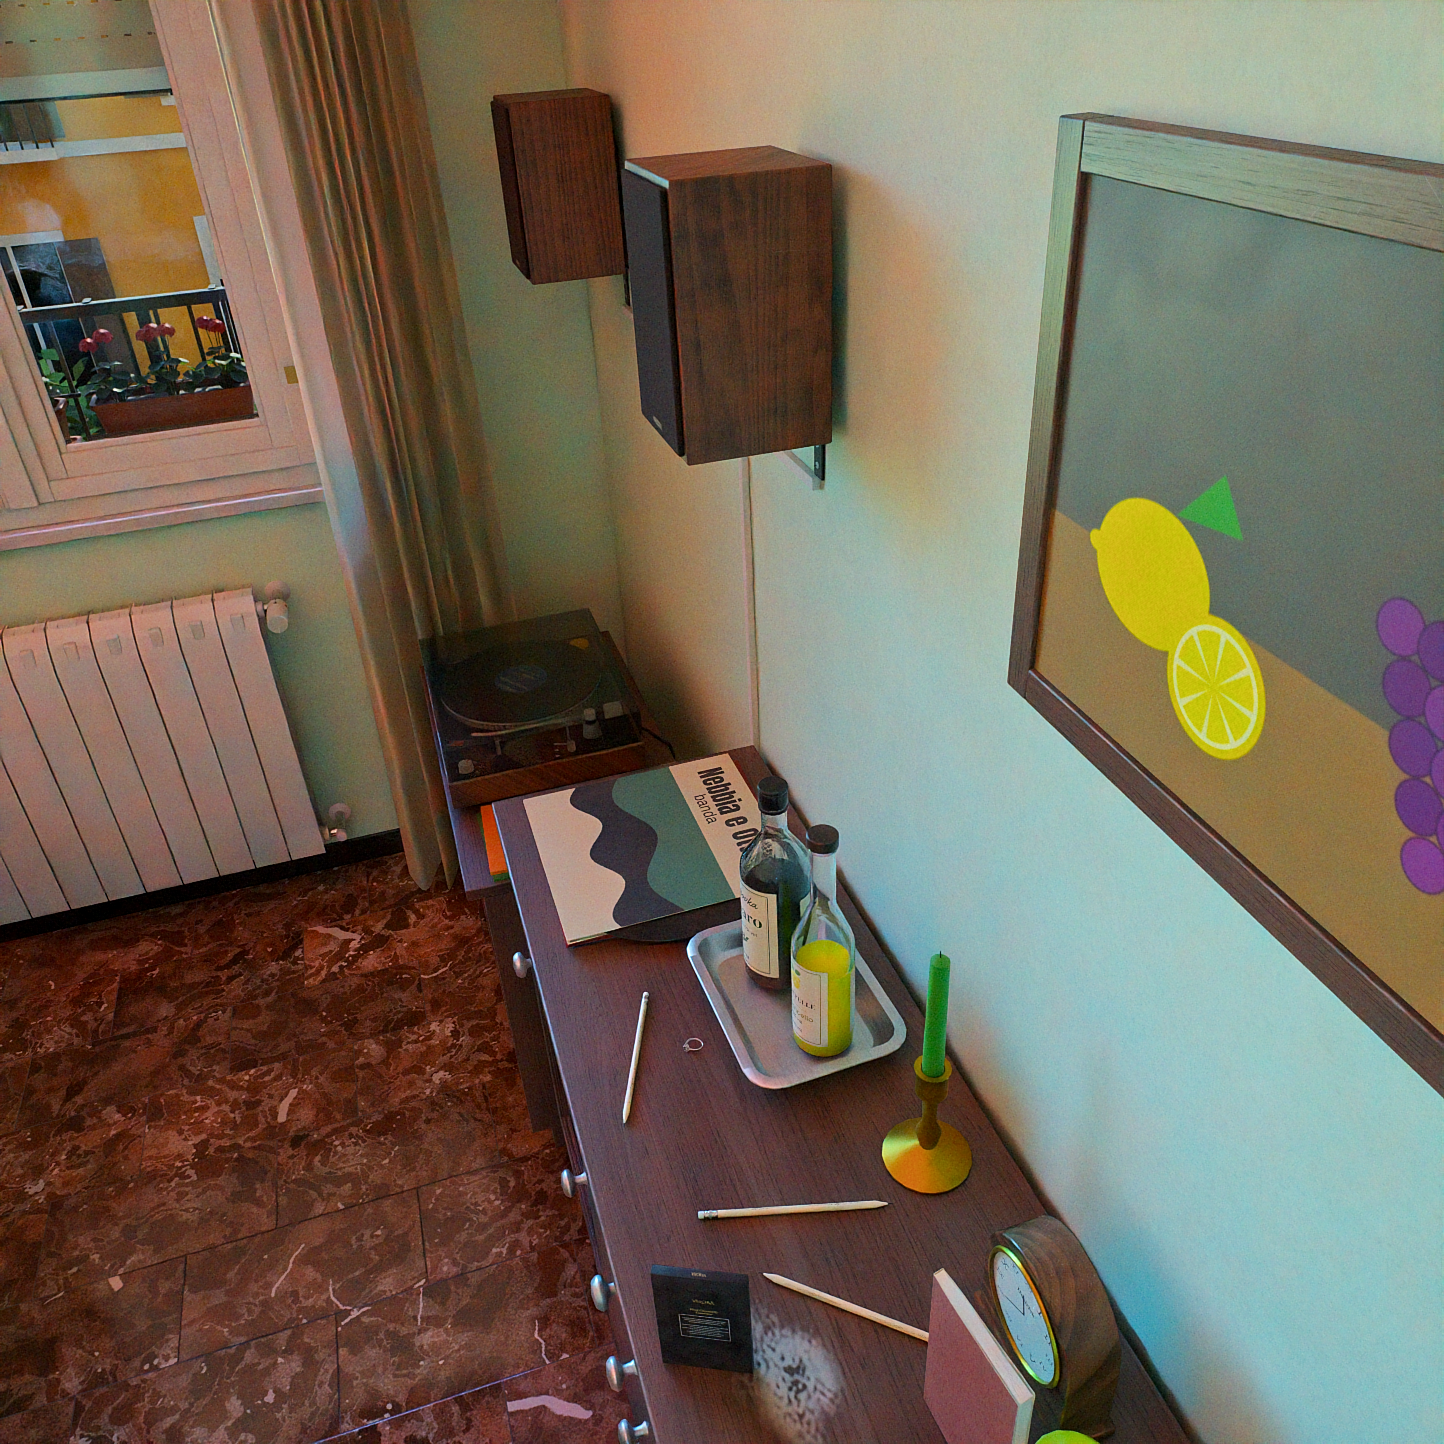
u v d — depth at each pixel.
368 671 2.462
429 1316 1.934
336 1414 1.809
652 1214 1.148
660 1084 1.282
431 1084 2.342
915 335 1.049
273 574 2.528
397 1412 1.807
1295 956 0.691
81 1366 1.892
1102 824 0.914
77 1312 1.970
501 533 2.411
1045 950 1.051
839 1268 1.091
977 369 0.955
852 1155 1.194
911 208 1.007
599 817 1.664
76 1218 2.123
